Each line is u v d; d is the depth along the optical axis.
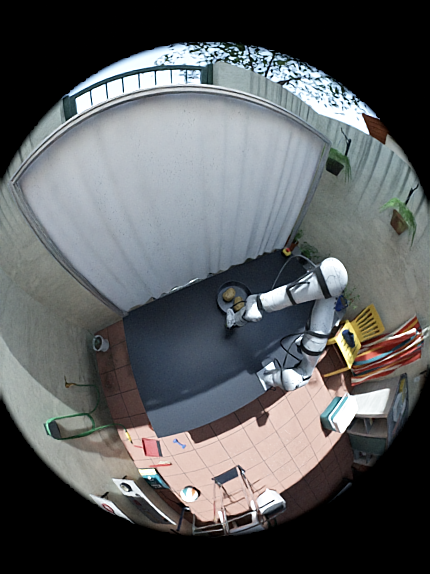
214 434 0.955
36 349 0.422
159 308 0.901
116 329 1.525
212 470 0.683
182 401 0.612
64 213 0.261
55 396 0.402
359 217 0.676
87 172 0.219
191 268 0.903
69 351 0.866
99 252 0.473
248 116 0.259
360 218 0.670
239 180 0.513
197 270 0.934
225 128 0.293
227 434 0.951
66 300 0.855
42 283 0.562
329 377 1.141
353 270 0.956
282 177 0.574
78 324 1.166
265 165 0.477
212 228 0.705
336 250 1.105
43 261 0.486
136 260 0.616
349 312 1.119
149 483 0.430
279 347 0.760
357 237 0.787
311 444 0.692
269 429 0.939
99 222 0.386
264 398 1.143
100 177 0.264
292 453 0.690
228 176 0.487
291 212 0.854
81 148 0.142
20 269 0.316
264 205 0.714
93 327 1.374
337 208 0.879
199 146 0.335
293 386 0.377
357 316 0.928
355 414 0.549
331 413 0.735
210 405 0.603
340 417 0.601
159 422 0.533
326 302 0.310
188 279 0.968
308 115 0.380
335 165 0.509
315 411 0.947
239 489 0.469
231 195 0.571
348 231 0.868
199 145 0.331
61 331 0.850
